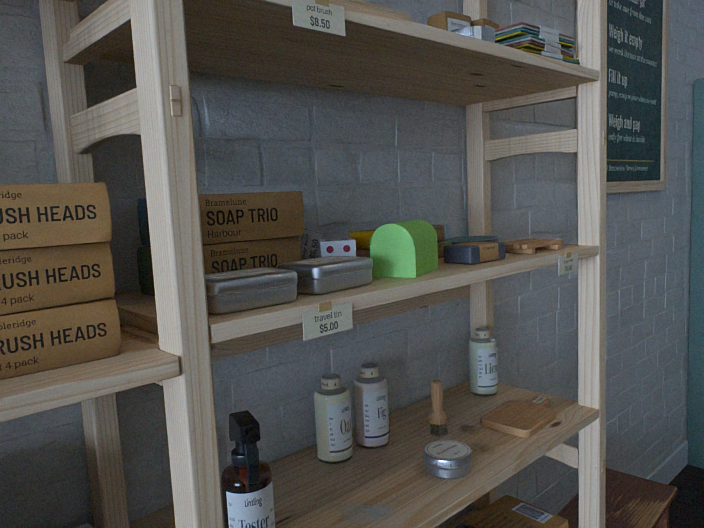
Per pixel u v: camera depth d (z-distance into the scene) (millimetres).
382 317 1117
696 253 2352
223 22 607
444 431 1022
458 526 1159
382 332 1137
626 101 1830
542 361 1579
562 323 1647
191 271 509
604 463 1141
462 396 1218
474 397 1208
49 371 477
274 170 938
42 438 719
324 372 1035
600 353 1102
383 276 786
